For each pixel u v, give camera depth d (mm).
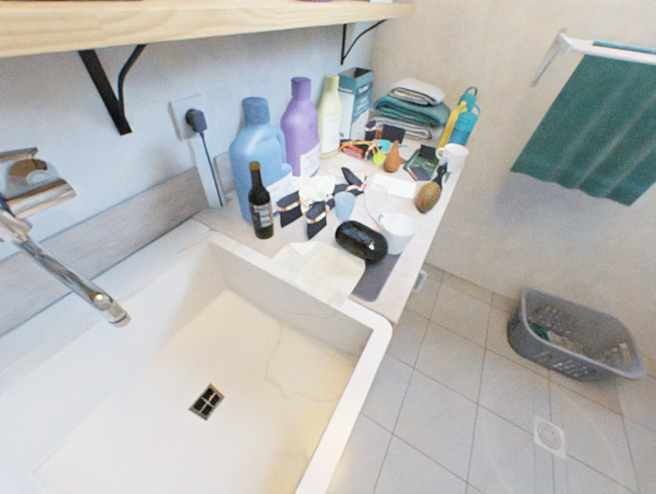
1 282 428
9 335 458
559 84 1034
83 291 327
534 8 950
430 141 1173
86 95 437
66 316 490
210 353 659
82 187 482
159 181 605
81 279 342
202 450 526
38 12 221
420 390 1299
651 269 1253
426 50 1176
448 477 1074
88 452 510
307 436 556
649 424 1276
